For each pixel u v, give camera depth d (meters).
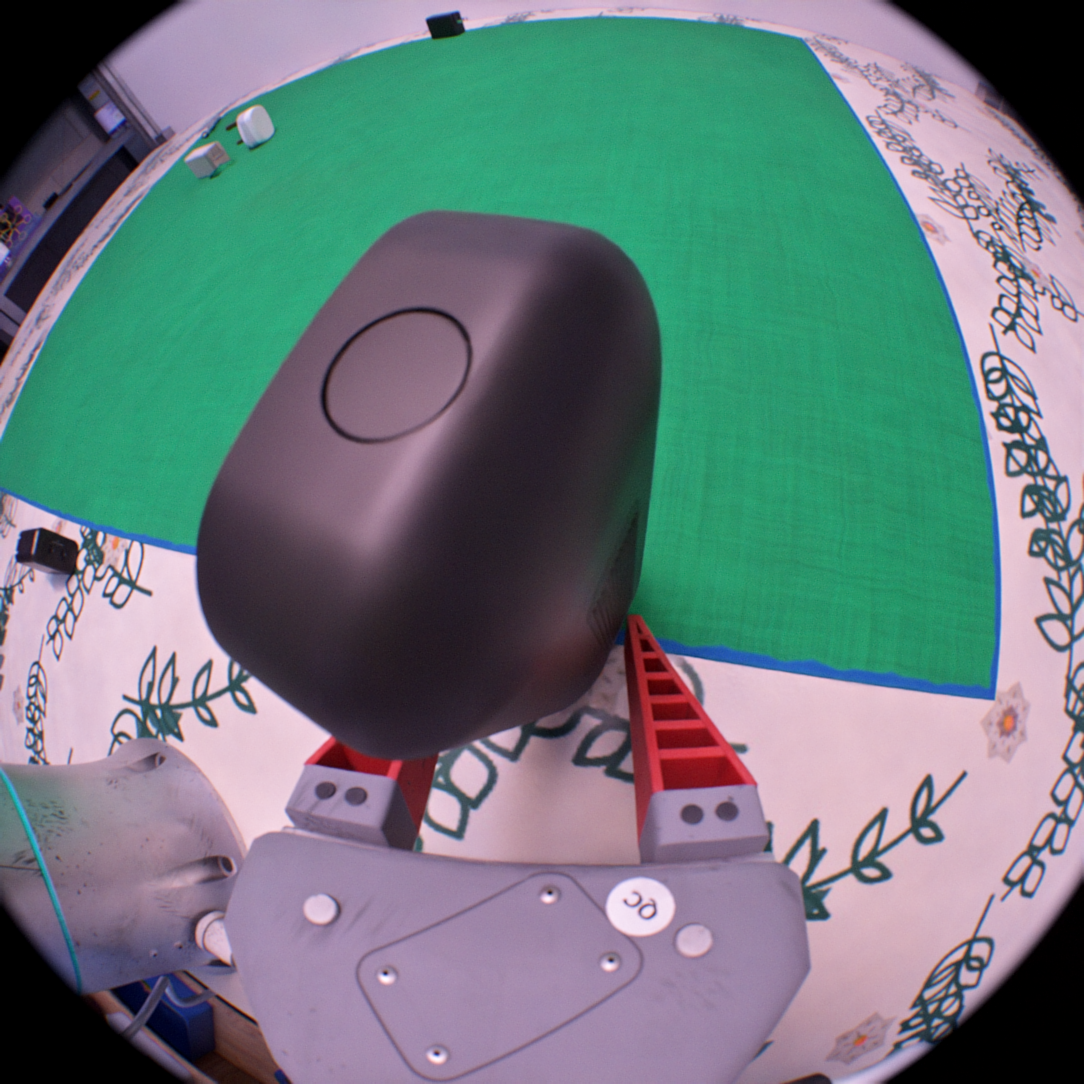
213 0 0.349
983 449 0.187
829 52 0.350
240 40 0.485
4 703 0.269
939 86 0.315
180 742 0.221
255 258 0.335
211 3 0.355
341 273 0.299
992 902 0.118
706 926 0.055
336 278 0.298
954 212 0.236
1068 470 0.170
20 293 0.836
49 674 0.260
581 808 0.182
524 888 0.064
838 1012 0.122
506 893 0.063
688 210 0.263
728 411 0.218
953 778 0.150
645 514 0.090
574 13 0.462
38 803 0.109
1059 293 0.199
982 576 0.171
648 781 0.089
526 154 0.310
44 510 0.316
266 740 0.213
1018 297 0.206
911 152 0.263
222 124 0.573
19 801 0.100
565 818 0.182
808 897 0.151
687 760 0.092
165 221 0.443
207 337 0.314
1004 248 0.219
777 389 0.217
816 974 0.135
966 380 0.199
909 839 0.147
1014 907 0.110
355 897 0.061
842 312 0.224
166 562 0.258
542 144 0.312
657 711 0.110
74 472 0.315
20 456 0.368
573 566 0.050
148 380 0.319
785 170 0.266
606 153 0.295
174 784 0.194
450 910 0.060
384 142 0.362
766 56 0.343
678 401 0.224
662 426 0.222
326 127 0.414
